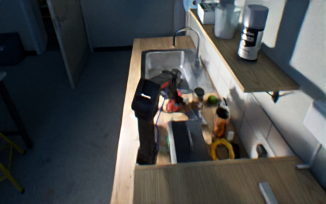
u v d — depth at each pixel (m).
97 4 2.911
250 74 0.559
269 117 0.652
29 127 1.918
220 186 0.446
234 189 0.440
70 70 2.322
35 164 1.585
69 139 1.782
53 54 3.236
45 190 1.411
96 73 2.703
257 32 0.558
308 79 0.482
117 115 2.016
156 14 3.020
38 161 1.606
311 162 0.465
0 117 2.047
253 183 0.449
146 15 3.020
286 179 0.455
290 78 0.536
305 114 0.497
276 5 0.591
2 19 2.951
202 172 0.475
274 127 0.616
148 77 1.542
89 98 2.259
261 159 0.498
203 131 0.912
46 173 1.518
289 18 0.538
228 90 0.980
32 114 2.069
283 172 0.469
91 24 3.047
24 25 3.008
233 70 0.579
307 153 0.496
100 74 2.679
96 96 2.285
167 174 0.474
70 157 1.628
